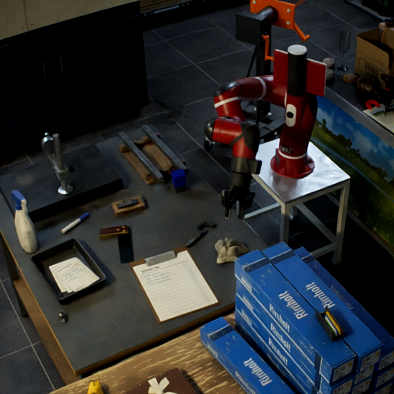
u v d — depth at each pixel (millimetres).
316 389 2003
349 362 1908
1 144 4425
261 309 2156
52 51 4250
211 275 2568
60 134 4668
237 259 2207
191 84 5201
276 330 2111
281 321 2058
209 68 5384
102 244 2704
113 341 2340
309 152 3465
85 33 4300
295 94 3101
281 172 3325
